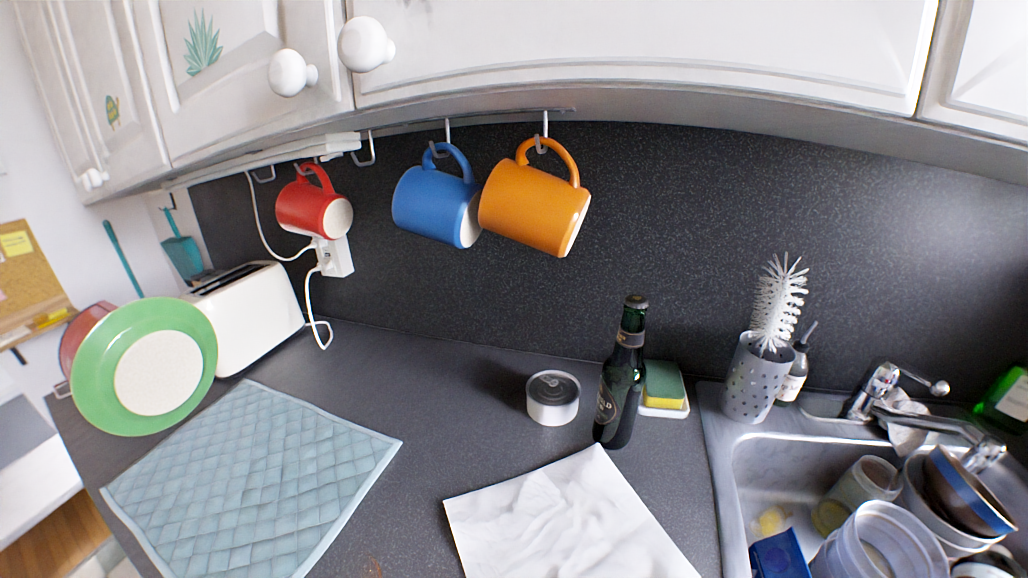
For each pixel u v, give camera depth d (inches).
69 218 28.10
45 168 24.21
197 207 32.36
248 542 11.61
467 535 13.06
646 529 12.94
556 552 12.34
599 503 14.20
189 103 10.16
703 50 5.35
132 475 13.39
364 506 14.36
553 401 18.97
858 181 13.45
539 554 12.28
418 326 28.70
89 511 36.39
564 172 19.08
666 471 15.80
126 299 37.29
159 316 11.89
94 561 29.66
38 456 35.87
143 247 39.07
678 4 5.05
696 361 22.16
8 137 19.68
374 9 6.68
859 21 3.95
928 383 11.36
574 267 21.82
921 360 15.90
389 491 15.26
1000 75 3.18
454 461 17.16
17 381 23.30
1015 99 3.20
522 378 23.49
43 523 31.78
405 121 13.05
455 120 15.25
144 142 12.19
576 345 24.64
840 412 16.83
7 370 22.26
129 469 13.71
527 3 5.87
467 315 26.42
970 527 8.61
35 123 21.95
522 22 6.12
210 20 7.85
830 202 14.57
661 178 17.49
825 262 16.11
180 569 9.69
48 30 10.98
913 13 3.45
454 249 23.93
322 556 11.78
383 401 21.42
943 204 11.84
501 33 6.35
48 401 18.02
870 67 4.26
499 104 10.21
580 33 5.93
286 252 30.08
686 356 22.23
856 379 18.39
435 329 28.22
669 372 20.89
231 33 7.93
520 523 13.65
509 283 23.89
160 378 12.03
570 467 16.13
